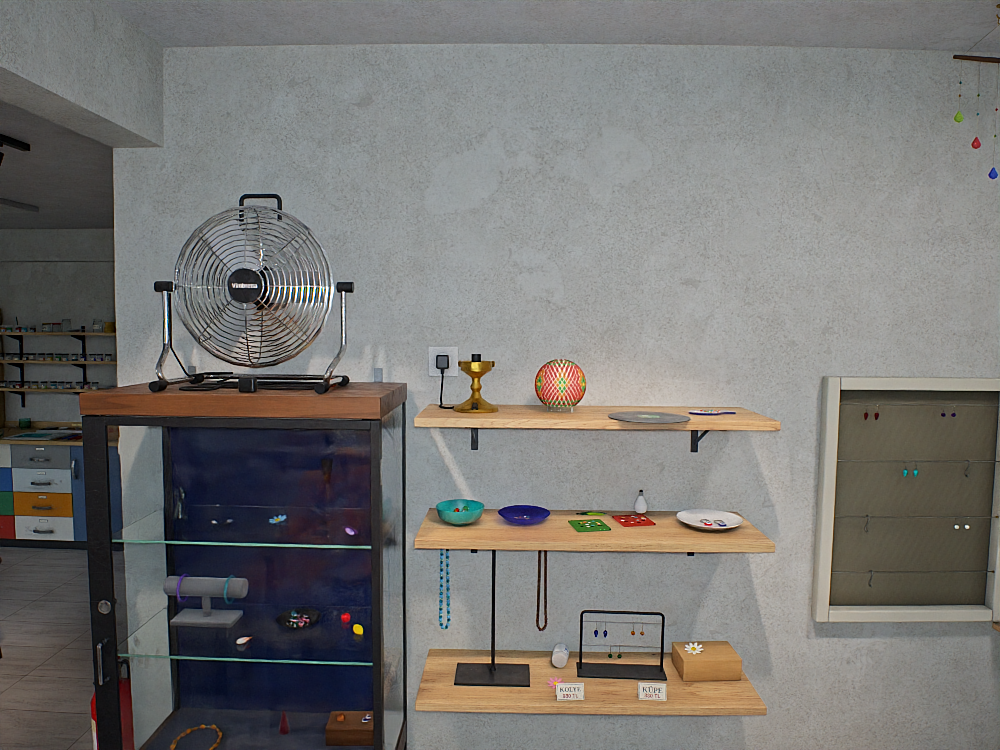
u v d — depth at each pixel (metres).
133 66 1.725
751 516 1.922
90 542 1.566
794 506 1.918
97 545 1.566
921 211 1.855
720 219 1.870
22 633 3.882
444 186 1.881
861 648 1.941
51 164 3.276
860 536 1.913
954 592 1.918
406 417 1.926
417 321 1.907
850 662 1.944
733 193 1.864
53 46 1.413
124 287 1.919
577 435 1.918
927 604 1.922
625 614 1.949
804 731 1.961
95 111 1.570
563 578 1.946
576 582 1.946
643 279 1.885
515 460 1.927
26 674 3.426
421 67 1.860
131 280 1.918
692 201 1.868
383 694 1.601
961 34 1.717
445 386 1.917
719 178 1.862
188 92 1.879
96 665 1.586
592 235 1.880
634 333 1.896
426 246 1.893
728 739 1.968
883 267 1.868
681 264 1.880
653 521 1.818
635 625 1.951
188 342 1.926
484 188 1.879
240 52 1.868
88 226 5.475
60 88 1.442
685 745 1.972
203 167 1.892
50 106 1.514
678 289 1.885
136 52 1.737
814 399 1.896
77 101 1.502
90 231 5.606
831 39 1.779
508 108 1.863
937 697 1.946
